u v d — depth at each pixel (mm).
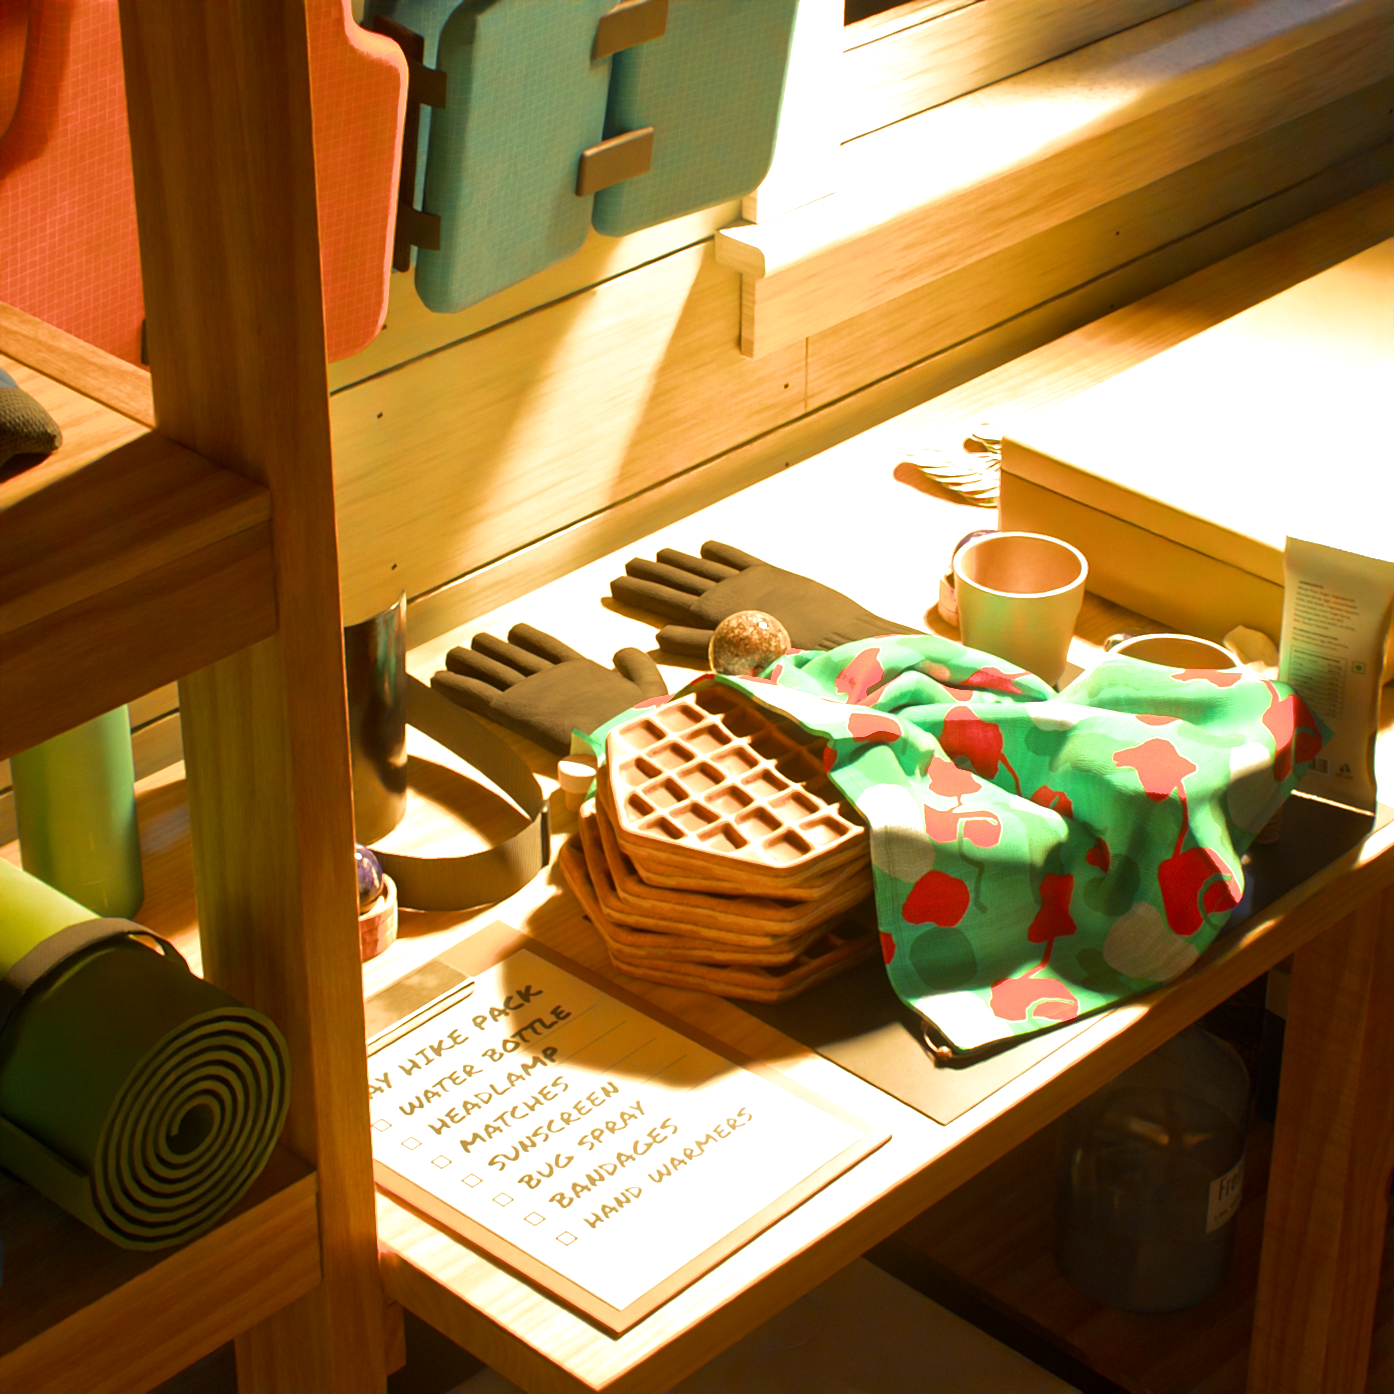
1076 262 2889
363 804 2189
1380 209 3100
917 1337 2608
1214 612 2396
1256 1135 3059
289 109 1521
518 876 2155
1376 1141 2450
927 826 2050
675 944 2056
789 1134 1943
